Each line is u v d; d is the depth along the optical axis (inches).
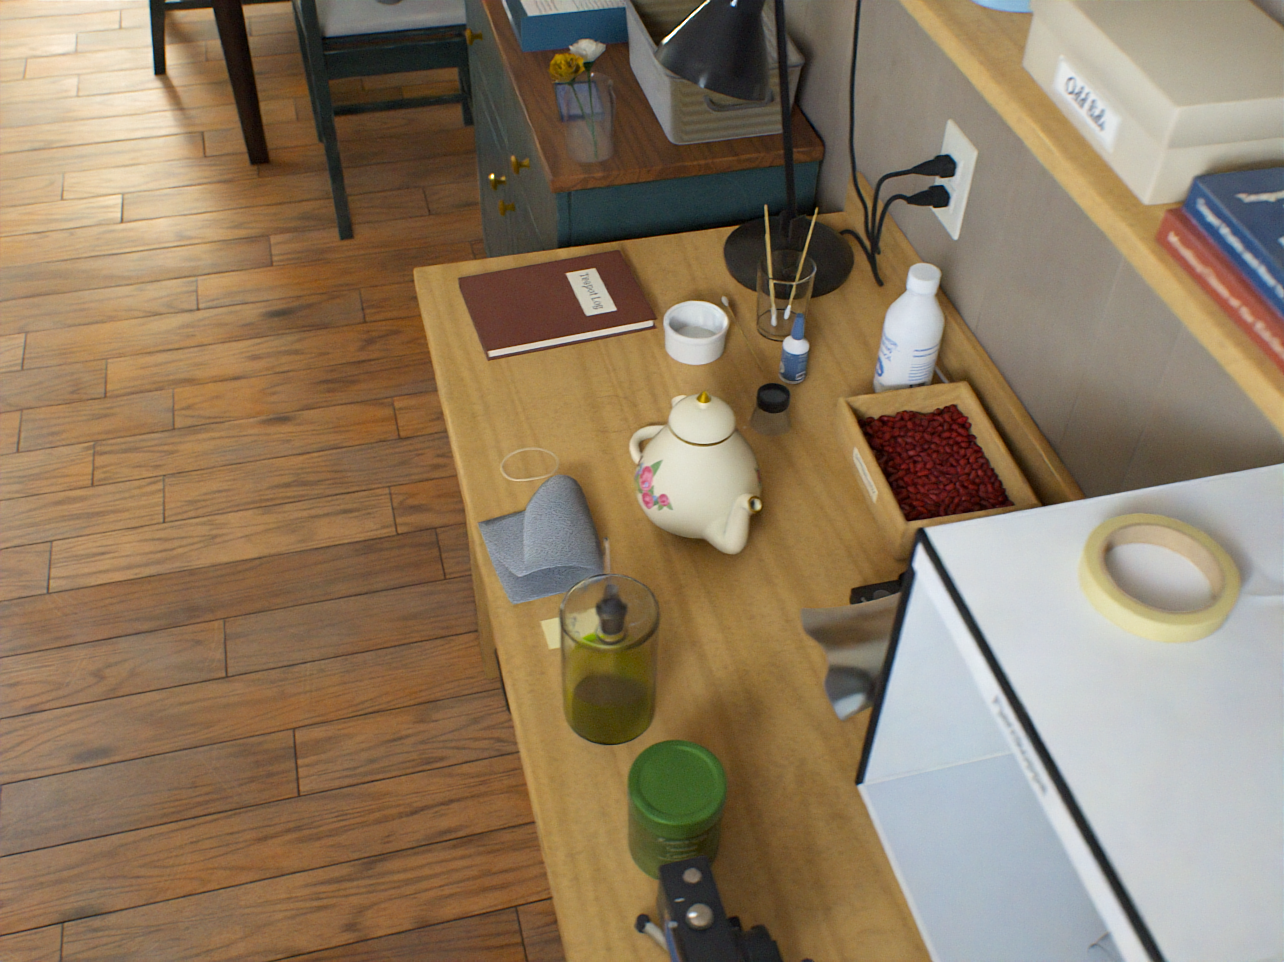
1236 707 31.88
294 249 117.79
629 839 42.05
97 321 109.93
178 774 79.05
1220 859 28.96
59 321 109.83
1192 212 32.43
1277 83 33.40
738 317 63.06
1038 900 41.64
